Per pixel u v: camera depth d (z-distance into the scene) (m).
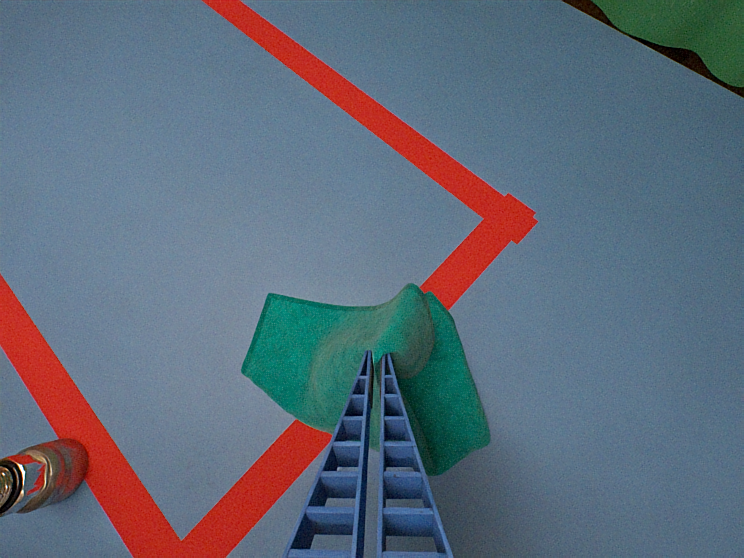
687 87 0.379
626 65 0.393
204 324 0.324
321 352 0.287
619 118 0.371
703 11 0.358
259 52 0.427
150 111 0.406
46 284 0.345
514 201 0.347
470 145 0.370
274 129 0.390
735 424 0.277
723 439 0.275
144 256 0.349
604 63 0.395
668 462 0.272
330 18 0.438
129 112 0.408
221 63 0.424
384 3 0.442
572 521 0.263
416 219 0.347
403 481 0.131
